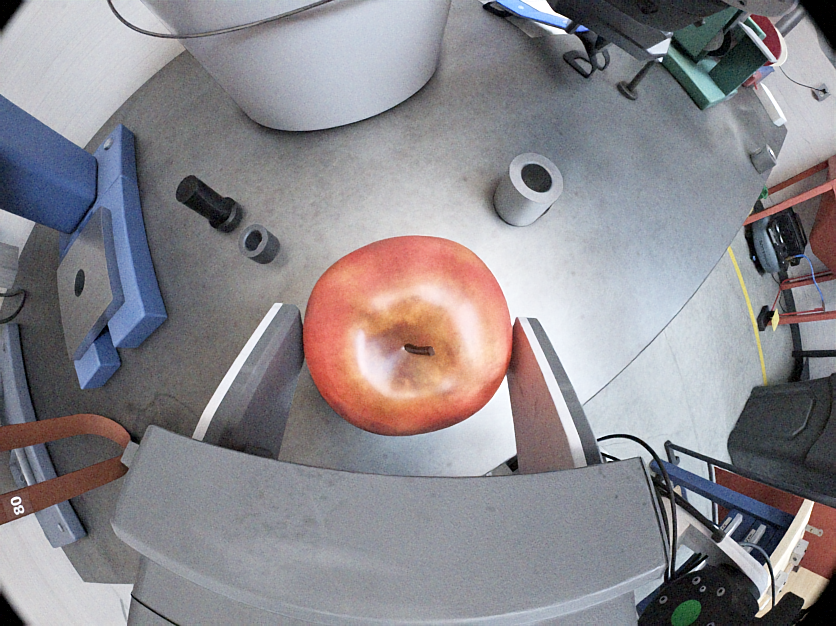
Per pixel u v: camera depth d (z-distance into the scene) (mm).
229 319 220
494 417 213
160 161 235
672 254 223
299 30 116
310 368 93
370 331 83
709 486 621
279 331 87
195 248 225
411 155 230
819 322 722
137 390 215
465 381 84
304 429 213
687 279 221
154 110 243
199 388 215
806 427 447
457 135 232
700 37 160
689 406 1036
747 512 382
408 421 86
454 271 84
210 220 204
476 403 89
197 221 227
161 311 212
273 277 222
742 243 1108
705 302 1079
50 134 109
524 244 224
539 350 84
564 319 219
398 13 128
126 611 223
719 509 657
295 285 222
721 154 236
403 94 223
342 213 226
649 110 238
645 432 1033
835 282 506
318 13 107
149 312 194
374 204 227
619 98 239
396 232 225
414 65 193
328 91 182
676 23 75
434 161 230
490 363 85
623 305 219
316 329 86
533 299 220
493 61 241
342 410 89
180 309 221
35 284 227
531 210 192
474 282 85
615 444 1032
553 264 222
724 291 1083
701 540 150
